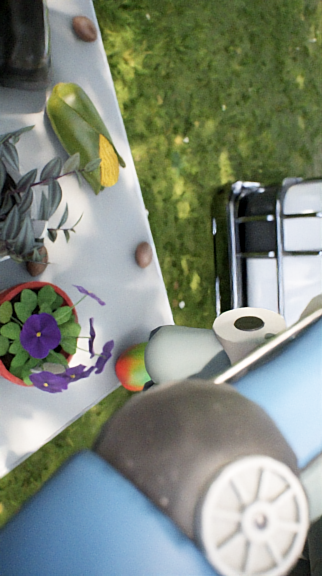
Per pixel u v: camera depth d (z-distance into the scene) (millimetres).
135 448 71
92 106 580
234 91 2187
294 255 1835
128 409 81
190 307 1979
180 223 1915
